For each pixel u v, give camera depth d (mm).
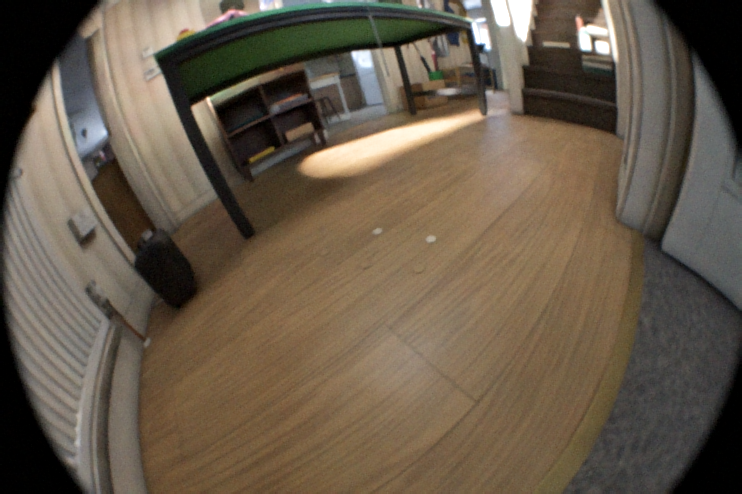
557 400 195
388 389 282
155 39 585
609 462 95
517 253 397
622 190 339
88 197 371
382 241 532
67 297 180
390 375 297
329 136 2017
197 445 231
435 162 826
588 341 230
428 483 174
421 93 1661
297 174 1215
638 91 160
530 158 697
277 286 508
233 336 419
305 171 1211
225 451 227
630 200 307
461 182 657
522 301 321
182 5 534
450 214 545
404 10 677
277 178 1304
